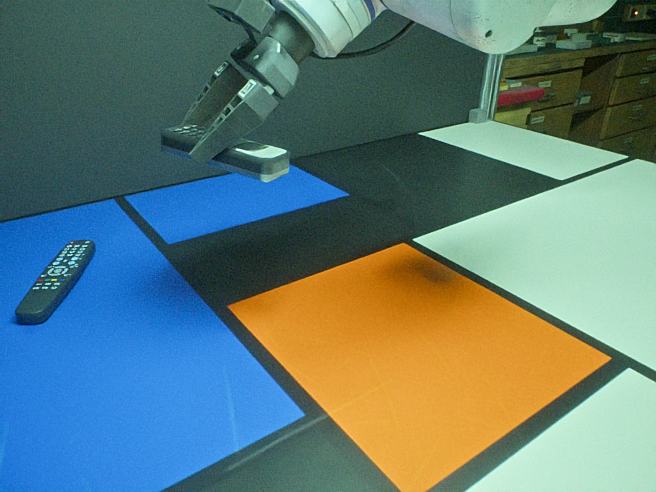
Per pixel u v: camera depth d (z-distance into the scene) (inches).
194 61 40.54
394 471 18.68
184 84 40.78
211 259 32.25
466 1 15.75
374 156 50.39
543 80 87.72
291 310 27.48
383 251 33.33
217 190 42.34
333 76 48.65
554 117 93.92
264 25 18.57
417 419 20.86
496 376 23.11
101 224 36.55
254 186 43.18
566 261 32.35
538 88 73.23
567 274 30.96
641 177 45.74
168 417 20.85
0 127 34.71
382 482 18.27
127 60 37.69
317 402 21.64
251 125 19.86
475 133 57.81
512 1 16.02
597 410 21.35
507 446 19.70
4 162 35.64
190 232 35.54
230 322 26.50
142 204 39.71
